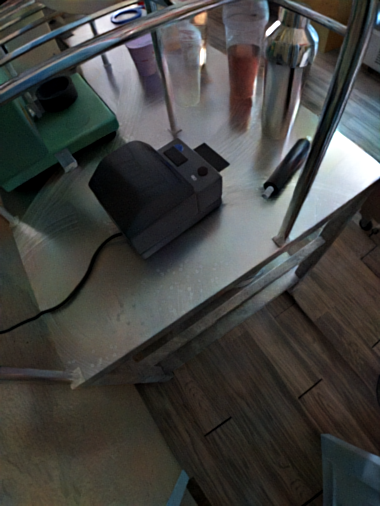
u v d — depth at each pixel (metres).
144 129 0.607
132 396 1.012
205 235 0.477
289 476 0.927
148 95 0.660
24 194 0.564
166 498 0.696
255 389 1.072
